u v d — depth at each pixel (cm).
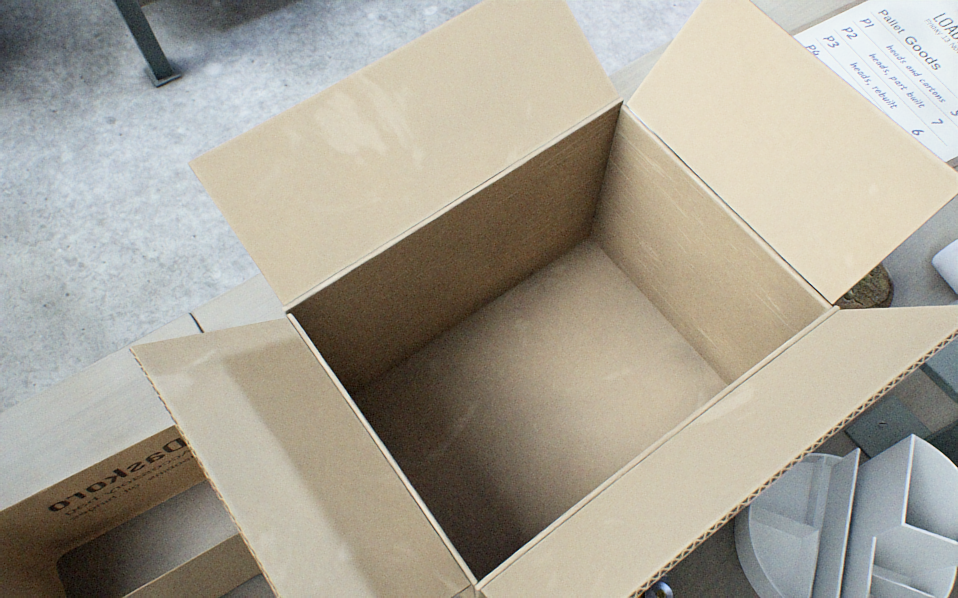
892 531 62.4
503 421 75.5
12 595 61.0
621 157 70.0
